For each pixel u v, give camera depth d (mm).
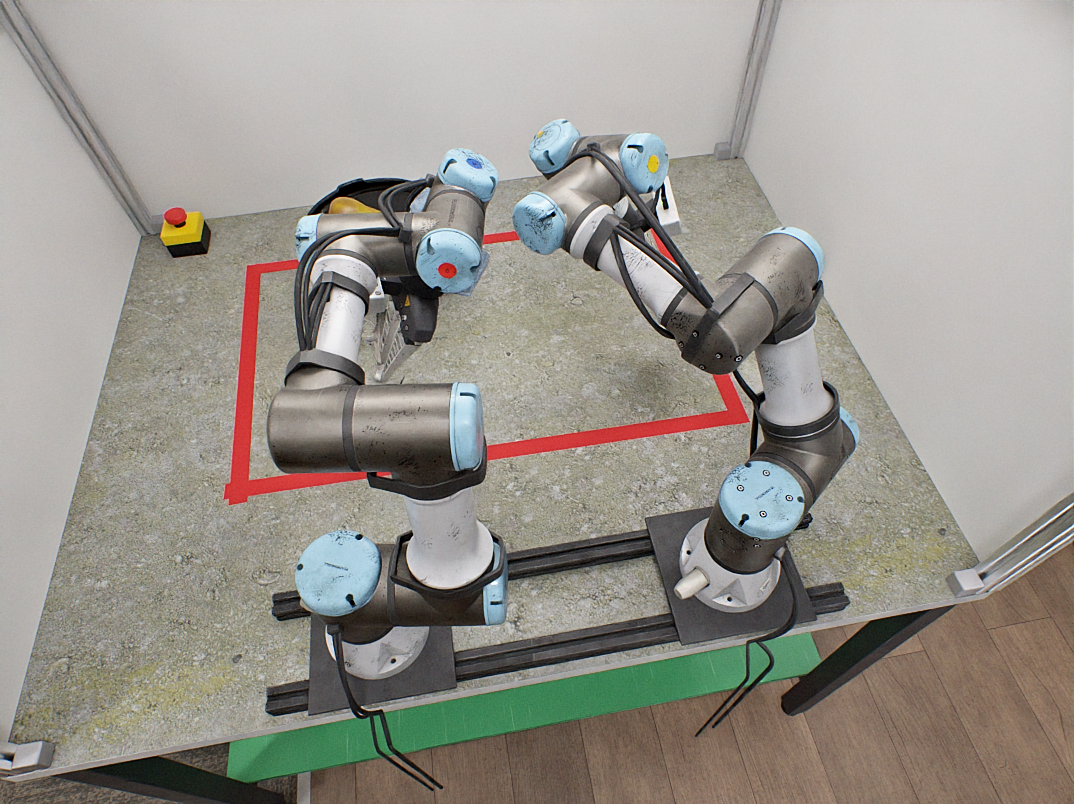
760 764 1556
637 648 875
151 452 1074
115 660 886
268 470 1049
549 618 903
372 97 1262
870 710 1616
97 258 1205
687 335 640
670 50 1288
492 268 1300
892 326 1045
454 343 1191
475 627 898
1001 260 812
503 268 1299
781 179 1324
